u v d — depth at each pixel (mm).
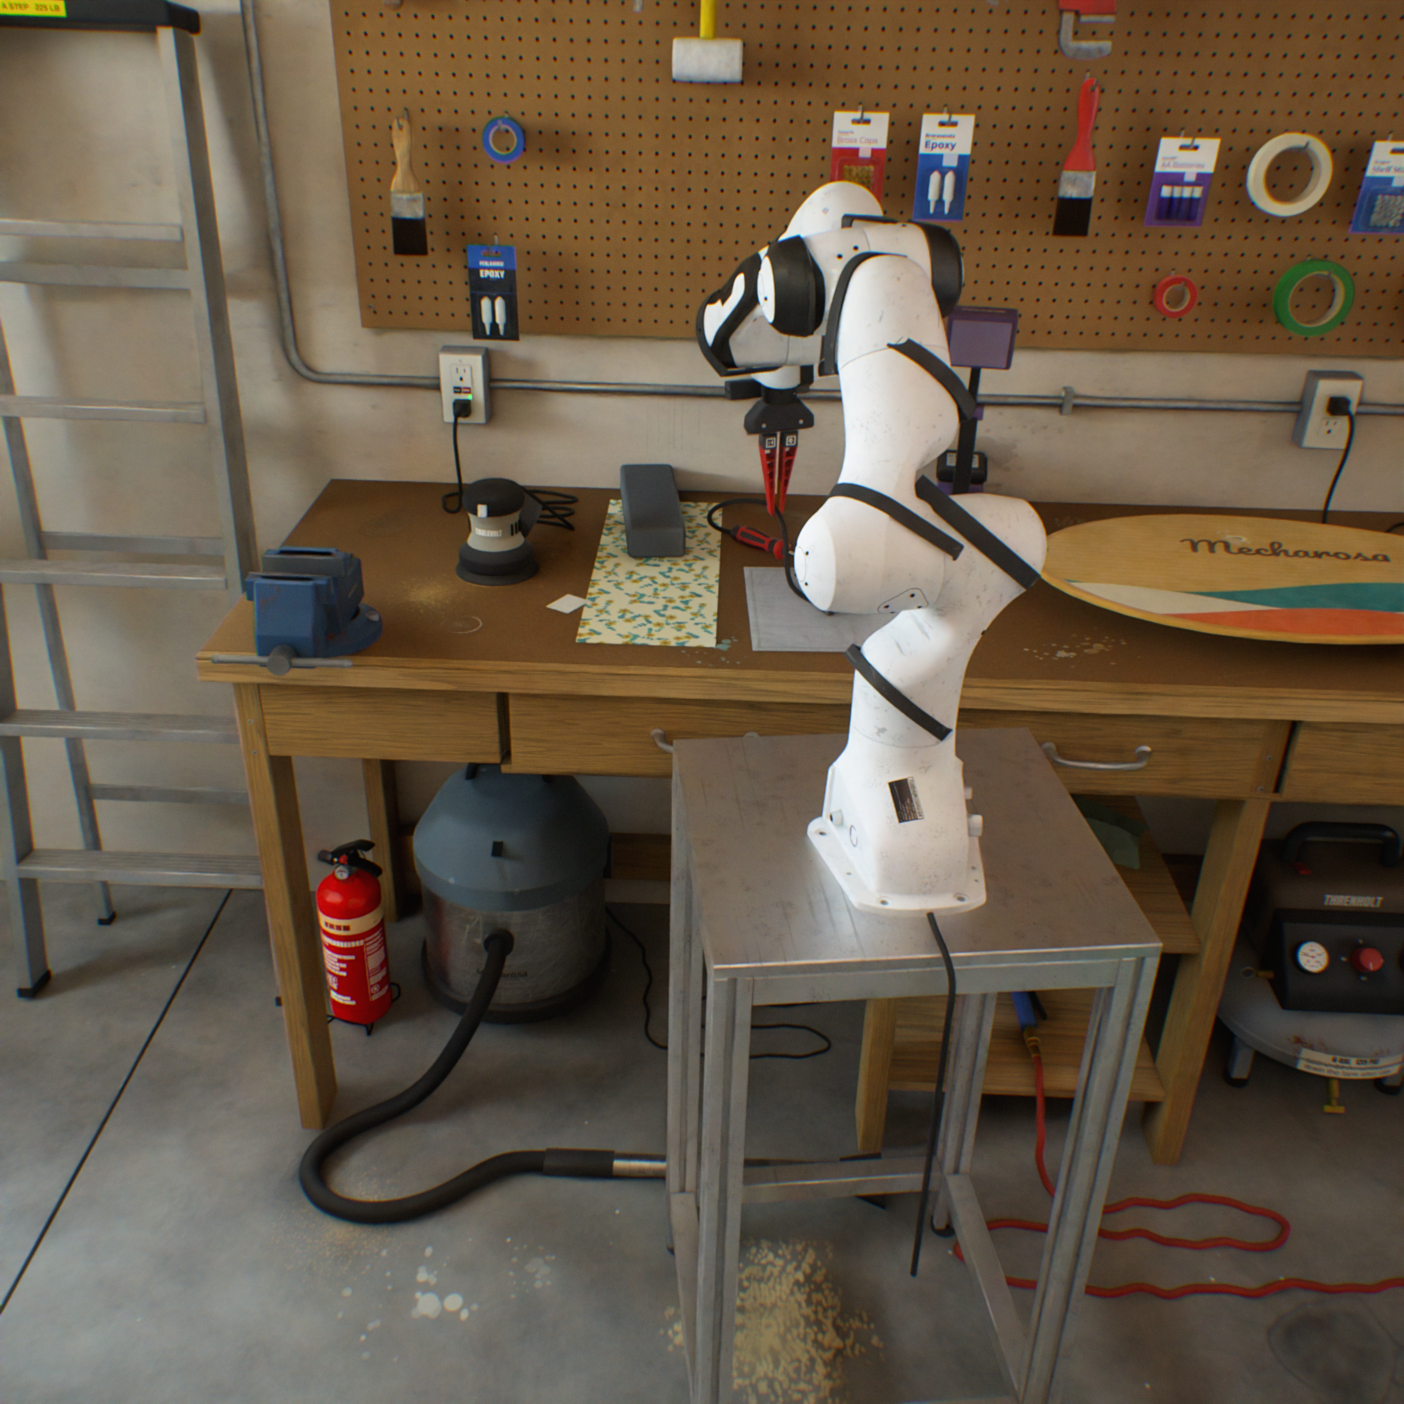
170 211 2233
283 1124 2321
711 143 2131
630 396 2351
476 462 2417
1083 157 2082
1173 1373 1959
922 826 1420
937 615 1393
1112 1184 2248
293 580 1735
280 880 2065
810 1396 1913
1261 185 2073
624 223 2192
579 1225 2153
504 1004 2455
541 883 2343
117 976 2635
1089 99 2047
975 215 2169
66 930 2751
